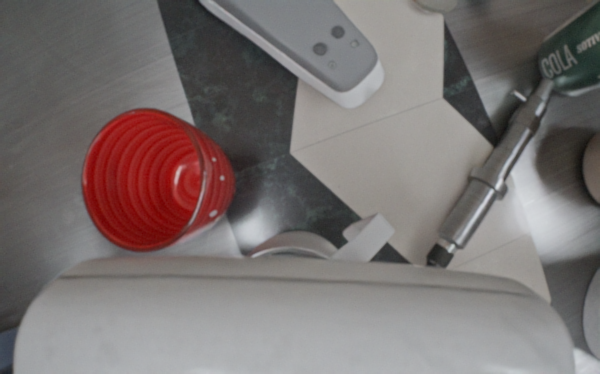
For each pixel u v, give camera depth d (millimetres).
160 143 259
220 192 222
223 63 304
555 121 302
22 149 305
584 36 229
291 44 245
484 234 295
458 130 300
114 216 222
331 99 274
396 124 300
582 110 302
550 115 302
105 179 223
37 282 299
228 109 302
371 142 299
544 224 298
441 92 301
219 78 303
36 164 304
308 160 299
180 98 305
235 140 300
